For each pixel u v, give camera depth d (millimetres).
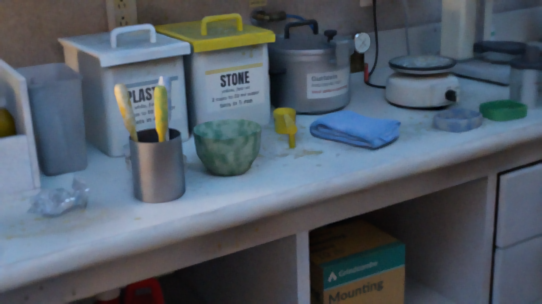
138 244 1057
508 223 1522
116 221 1092
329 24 1909
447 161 1351
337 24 1922
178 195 1166
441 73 1611
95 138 1428
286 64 1568
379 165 1279
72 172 1305
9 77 1209
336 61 1525
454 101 1558
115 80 1332
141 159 1134
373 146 1350
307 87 1566
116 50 1334
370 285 1477
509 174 1499
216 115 1464
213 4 1721
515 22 2245
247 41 1442
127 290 1243
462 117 1514
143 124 1383
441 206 1624
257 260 1411
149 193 1148
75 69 1449
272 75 1553
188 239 1105
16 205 1168
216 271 1598
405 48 2039
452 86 1574
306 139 1433
